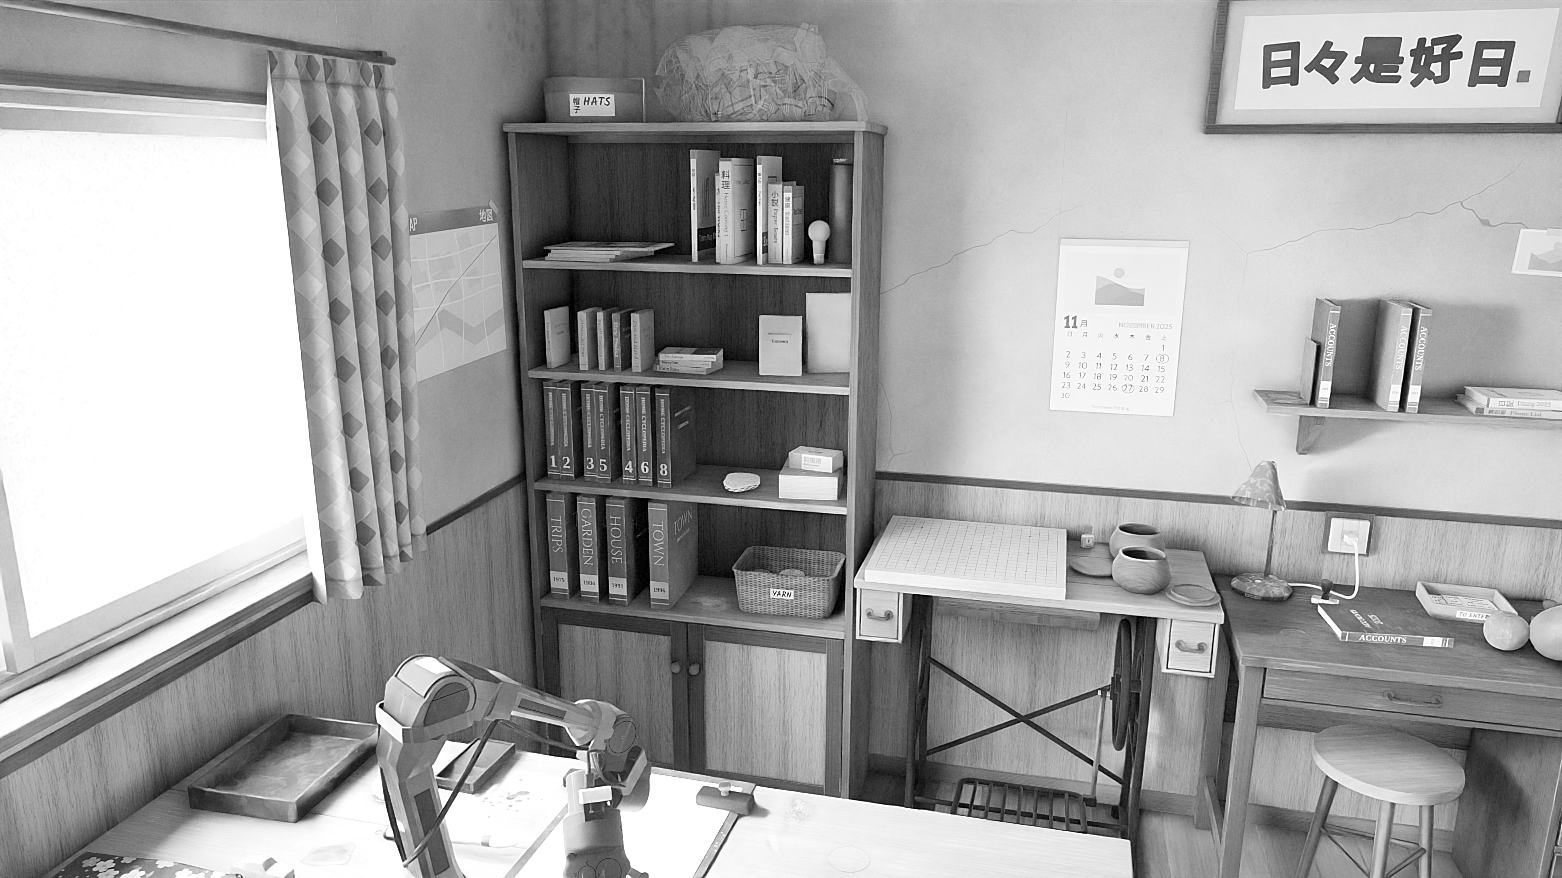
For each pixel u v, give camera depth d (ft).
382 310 7.139
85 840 5.381
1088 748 9.818
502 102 8.854
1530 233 8.035
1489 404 7.881
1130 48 8.413
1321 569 8.955
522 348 9.183
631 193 9.630
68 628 5.531
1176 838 9.395
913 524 9.433
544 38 9.479
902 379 9.462
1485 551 8.614
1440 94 7.916
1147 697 8.283
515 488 9.476
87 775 5.368
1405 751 8.068
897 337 9.387
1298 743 9.337
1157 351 8.873
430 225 7.959
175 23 5.373
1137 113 8.508
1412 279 8.302
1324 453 8.749
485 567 9.056
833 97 8.320
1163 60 8.376
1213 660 7.970
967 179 8.939
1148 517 9.206
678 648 9.487
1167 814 9.744
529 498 9.504
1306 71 8.078
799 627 9.163
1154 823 9.608
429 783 3.990
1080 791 9.928
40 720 5.022
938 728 10.138
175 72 5.625
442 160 8.064
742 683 9.433
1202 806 9.462
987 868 5.174
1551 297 8.101
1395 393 7.954
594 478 9.502
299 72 6.355
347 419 6.876
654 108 9.448
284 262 6.337
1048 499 9.381
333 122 6.651
